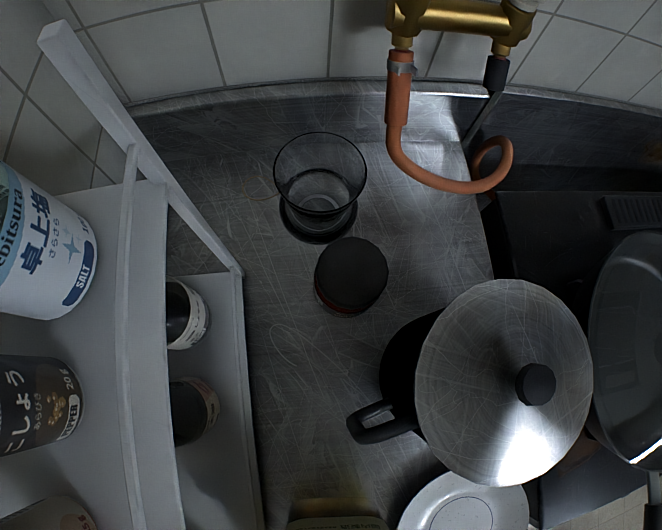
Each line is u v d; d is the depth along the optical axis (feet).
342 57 0.946
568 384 0.620
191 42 0.815
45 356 0.431
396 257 1.207
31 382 0.318
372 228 1.230
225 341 1.055
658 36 0.737
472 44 0.895
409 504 0.945
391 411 1.026
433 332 0.663
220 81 0.985
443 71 1.017
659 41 0.756
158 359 0.440
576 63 0.930
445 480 0.975
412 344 0.817
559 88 1.068
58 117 0.699
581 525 3.168
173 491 0.396
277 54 0.910
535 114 1.179
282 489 1.006
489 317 0.653
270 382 1.092
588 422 0.891
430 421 0.617
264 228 1.217
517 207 1.285
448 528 0.956
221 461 0.963
